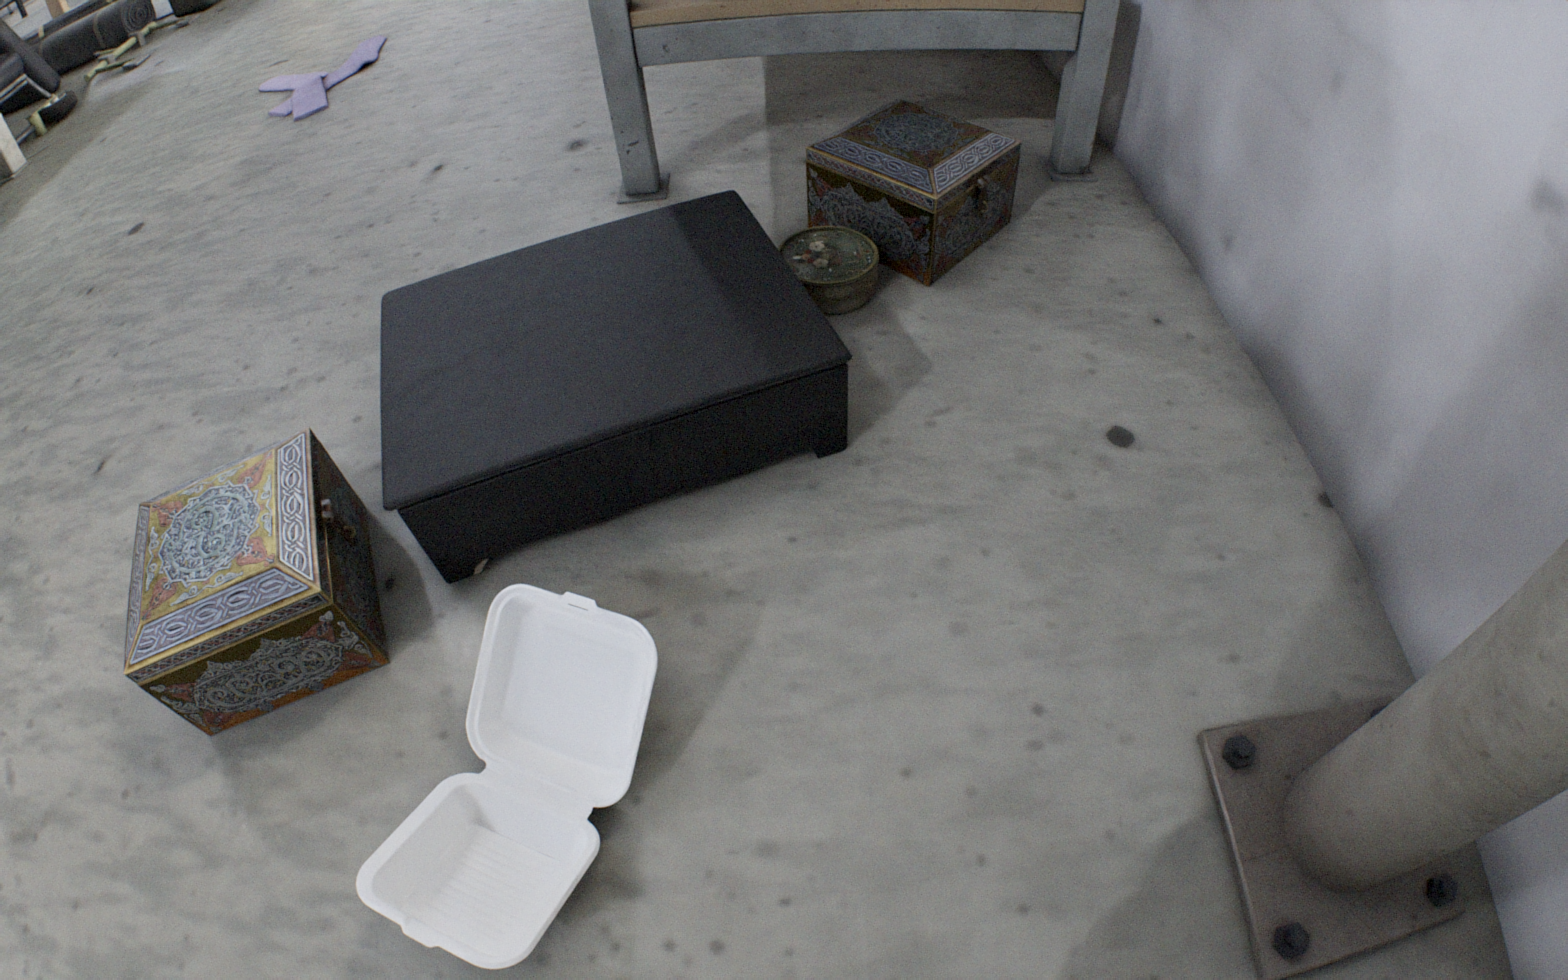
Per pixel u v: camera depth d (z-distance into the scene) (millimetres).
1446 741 263
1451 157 383
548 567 563
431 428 522
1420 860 305
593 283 617
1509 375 361
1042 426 627
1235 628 496
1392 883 360
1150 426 621
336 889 410
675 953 390
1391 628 481
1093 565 539
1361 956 344
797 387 549
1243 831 398
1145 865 402
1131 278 752
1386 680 456
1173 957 366
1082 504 574
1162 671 481
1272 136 584
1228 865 395
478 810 439
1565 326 311
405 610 543
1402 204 439
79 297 901
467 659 516
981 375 669
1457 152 377
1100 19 732
